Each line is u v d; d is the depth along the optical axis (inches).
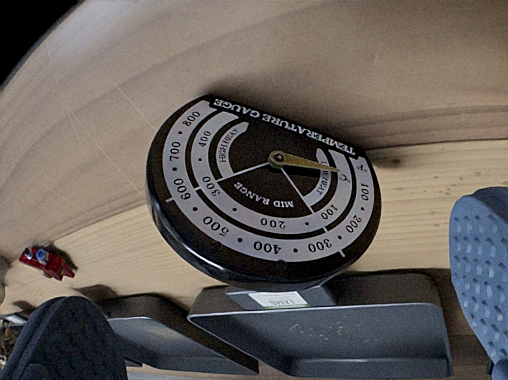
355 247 5.06
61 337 2.00
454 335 14.13
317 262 4.69
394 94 4.69
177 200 4.01
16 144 4.92
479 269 2.41
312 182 5.05
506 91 4.26
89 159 5.87
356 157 5.64
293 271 4.49
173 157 4.12
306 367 18.19
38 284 12.52
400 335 14.05
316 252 4.73
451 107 4.76
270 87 4.67
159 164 4.00
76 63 3.58
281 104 4.99
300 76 4.48
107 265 10.52
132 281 11.62
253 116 4.93
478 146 5.43
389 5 3.26
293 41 3.88
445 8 3.17
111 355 2.68
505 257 1.98
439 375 16.11
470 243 2.48
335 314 12.57
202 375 27.24
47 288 12.89
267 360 16.19
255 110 4.98
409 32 3.63
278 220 4.60
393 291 9.31
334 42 3.89
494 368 2.32
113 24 3.11
